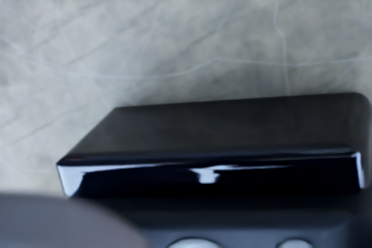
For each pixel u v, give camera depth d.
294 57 0.135
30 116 0.162
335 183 0.111
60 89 0.156
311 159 0.110
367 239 0.108
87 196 0.128
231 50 0.139
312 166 0.111
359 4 0.126
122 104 0.152
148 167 0.121
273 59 0.137
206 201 0.118
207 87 0.144
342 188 0.111
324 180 0.111
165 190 0.122
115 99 0.152
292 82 0.137
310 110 0.127
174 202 0.120
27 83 0.158
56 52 0.152
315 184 0.112
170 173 0.120
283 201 0.113
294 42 0.134
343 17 0.128
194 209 0.116
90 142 0.132
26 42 0.154
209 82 0.143
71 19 0.147
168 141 0.125
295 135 0.117
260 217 0.110
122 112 0.147
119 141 0.130
